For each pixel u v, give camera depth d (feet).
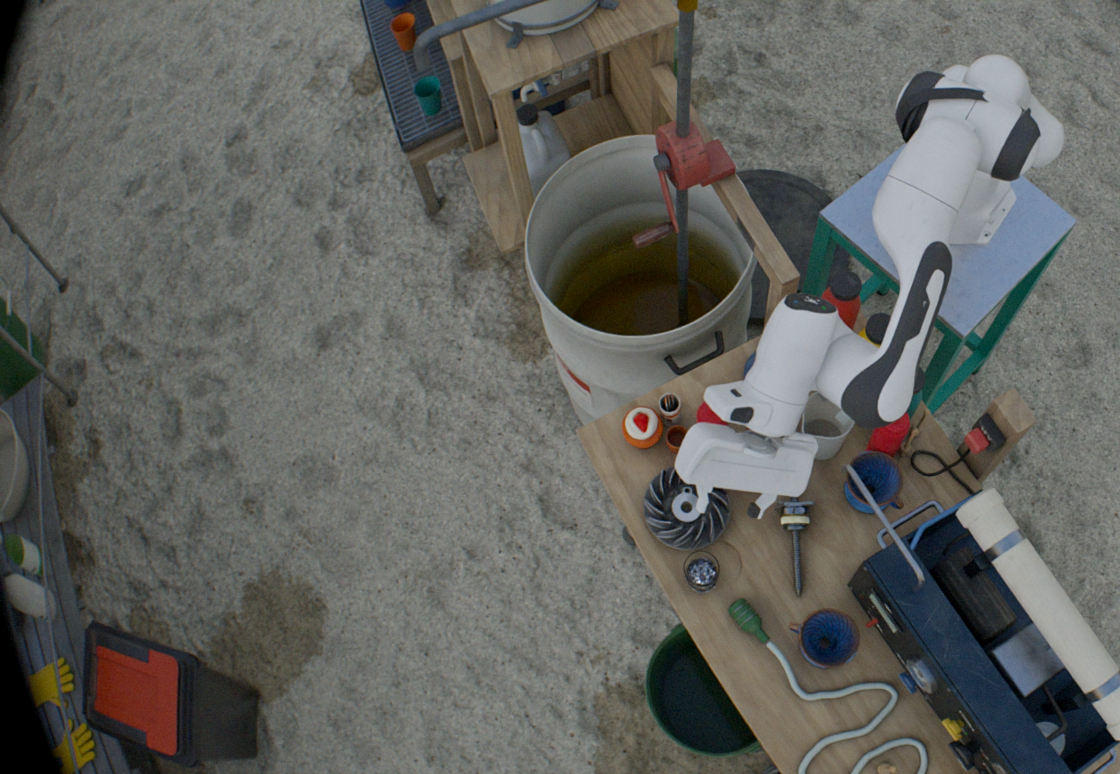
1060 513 8.448
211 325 6.777
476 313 7.743
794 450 4.149
